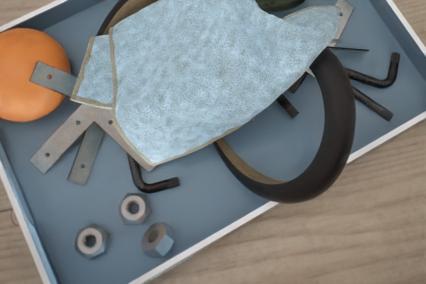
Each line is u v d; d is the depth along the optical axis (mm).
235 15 605
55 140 663
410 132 694
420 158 683
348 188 670
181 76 593
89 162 666
